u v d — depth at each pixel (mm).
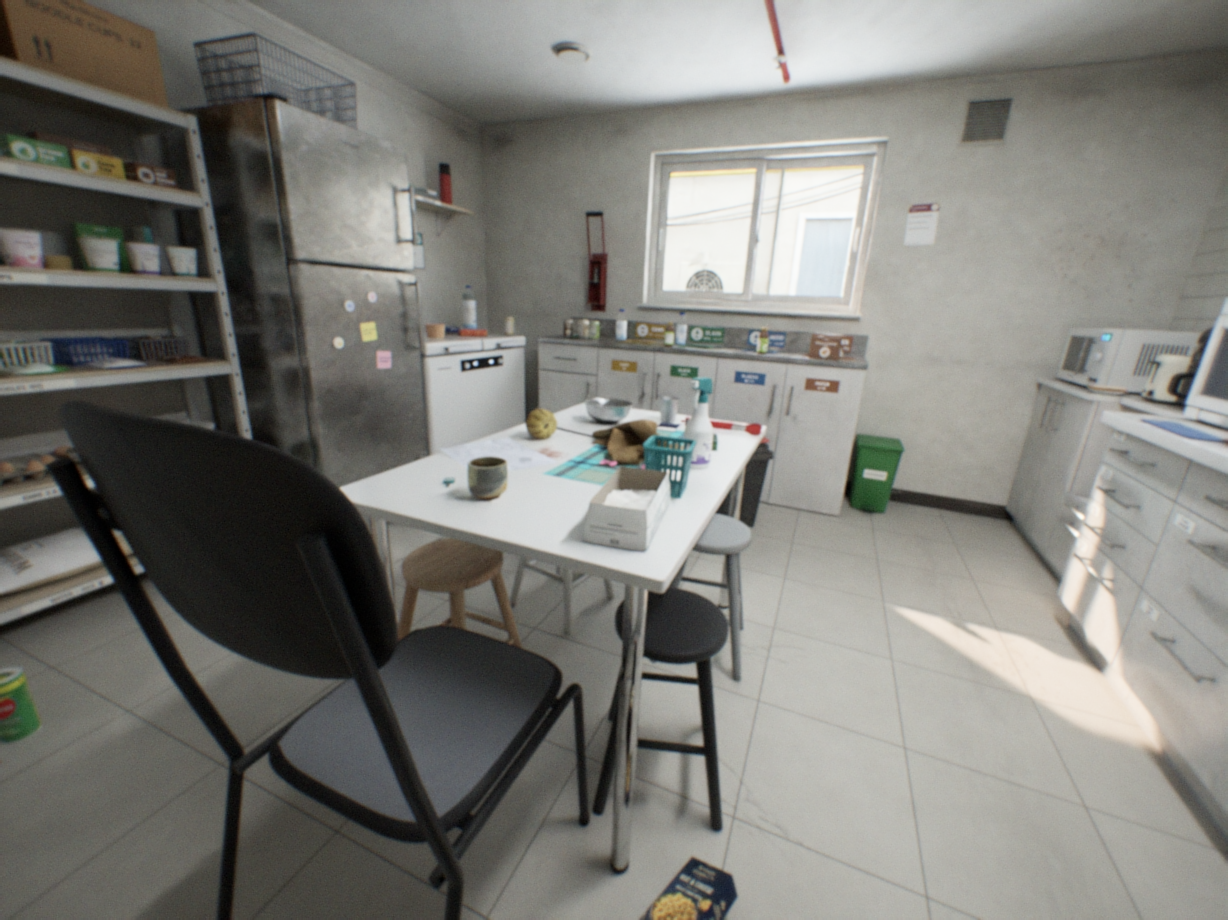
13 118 1695
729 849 1116
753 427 1694
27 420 1827
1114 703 1608
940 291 2884
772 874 1071
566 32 2366
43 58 1513
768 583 2205
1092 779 1335
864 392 3164
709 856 1100
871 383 3136
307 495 419
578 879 1044
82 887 992
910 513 3071
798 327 3217
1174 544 1413
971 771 1339
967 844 1153
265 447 415
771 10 1964
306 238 1932
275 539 447
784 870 1080
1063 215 2604
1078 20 2087
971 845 1152
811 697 1566
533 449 1421
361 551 442
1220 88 2298
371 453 2363
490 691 926
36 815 1120
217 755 1279
